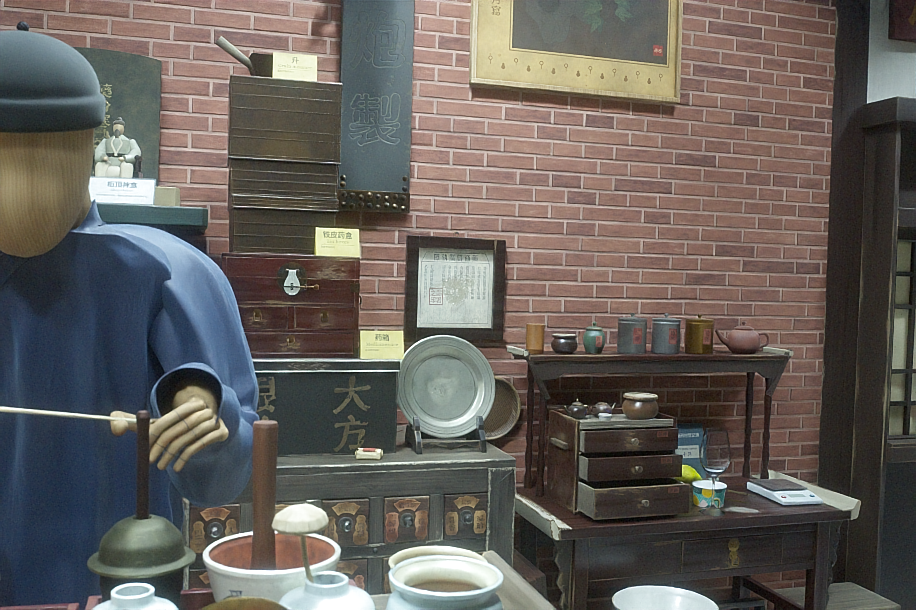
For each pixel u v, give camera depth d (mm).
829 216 2909
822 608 2441
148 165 2226
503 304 2571
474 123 2549
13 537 1268
